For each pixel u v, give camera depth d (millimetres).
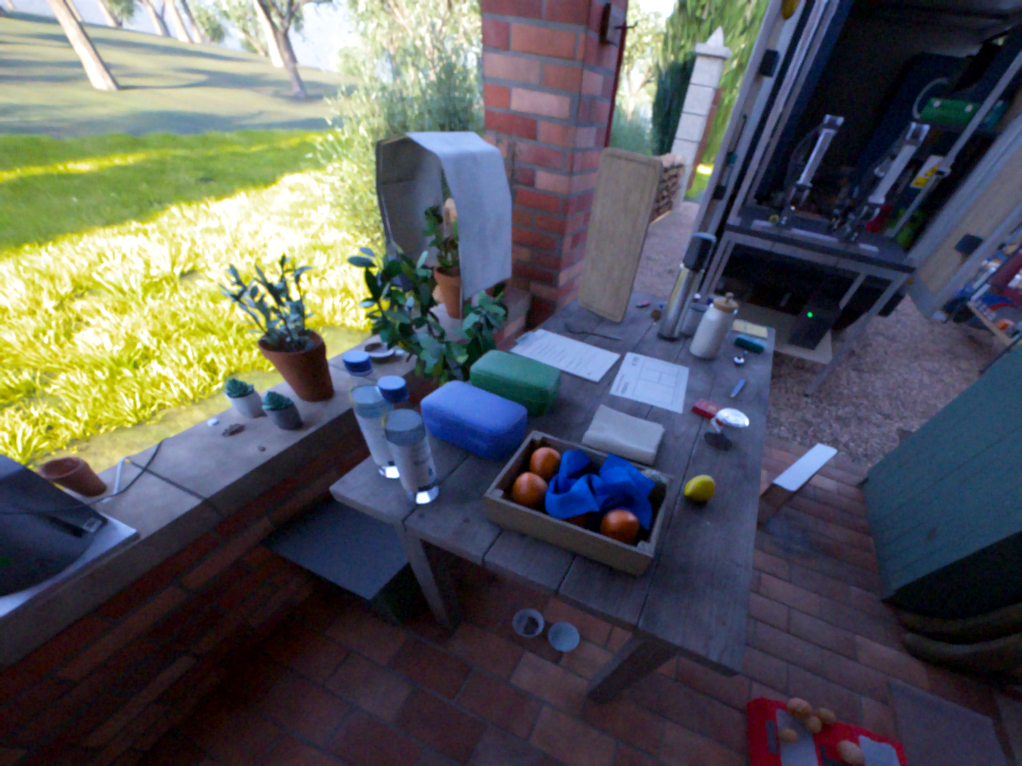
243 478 876
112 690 823
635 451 726
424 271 1013
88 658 752
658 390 938
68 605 674
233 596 1007
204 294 2475
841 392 2774
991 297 3832
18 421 1548
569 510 539
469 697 1129
